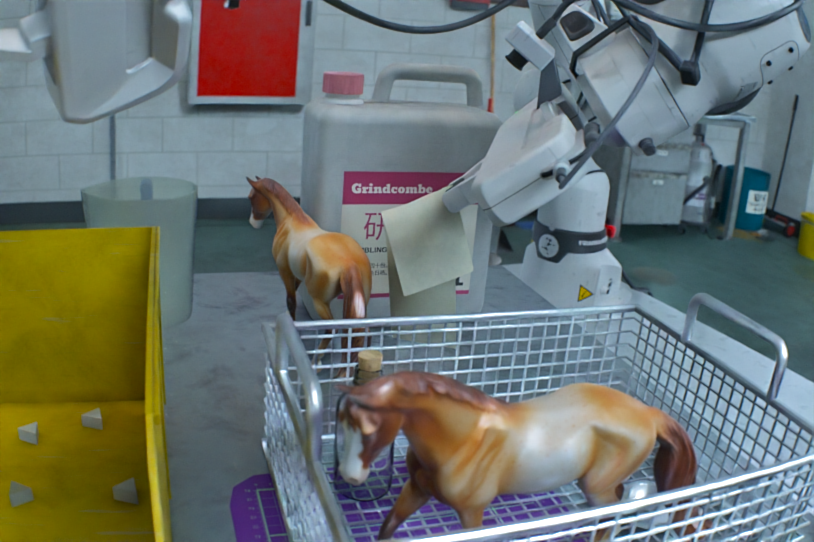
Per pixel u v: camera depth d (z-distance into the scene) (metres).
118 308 0.549
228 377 0.641
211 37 3.697
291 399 0.412
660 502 0.340
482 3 4.224
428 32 0.531
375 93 0.742
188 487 0.481
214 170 4.153
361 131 0.701
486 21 4.331
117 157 3.960
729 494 0.360
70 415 0.541
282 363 0.443
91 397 0.564
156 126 3.973
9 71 3.604
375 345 0.730
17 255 0.511
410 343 0.741
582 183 1.131
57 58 0.332
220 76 3.779
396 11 4.158
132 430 0.534
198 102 3.791
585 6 0.993
